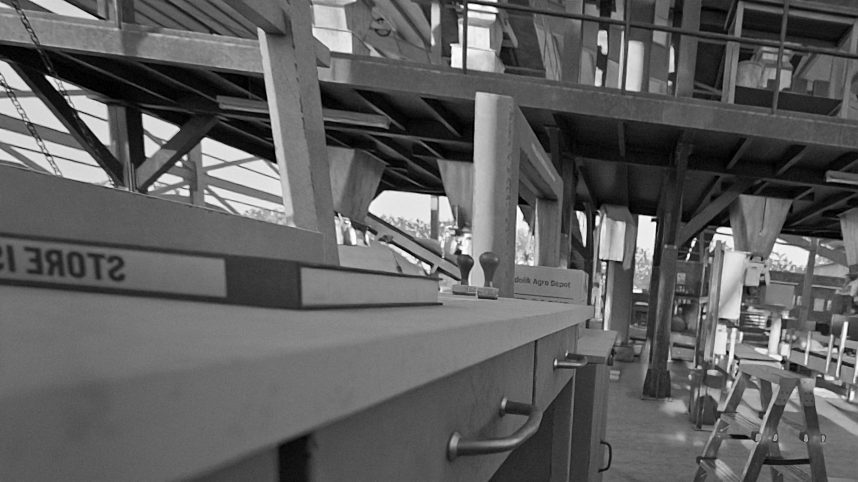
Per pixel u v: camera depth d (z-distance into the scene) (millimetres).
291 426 125
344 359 146
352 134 4809
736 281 3638
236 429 108
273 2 1070
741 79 3505
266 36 1115
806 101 3559
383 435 234
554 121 3498
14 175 511
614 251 5314
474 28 5044
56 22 2999
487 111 1128
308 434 180
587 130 4042
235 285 228
